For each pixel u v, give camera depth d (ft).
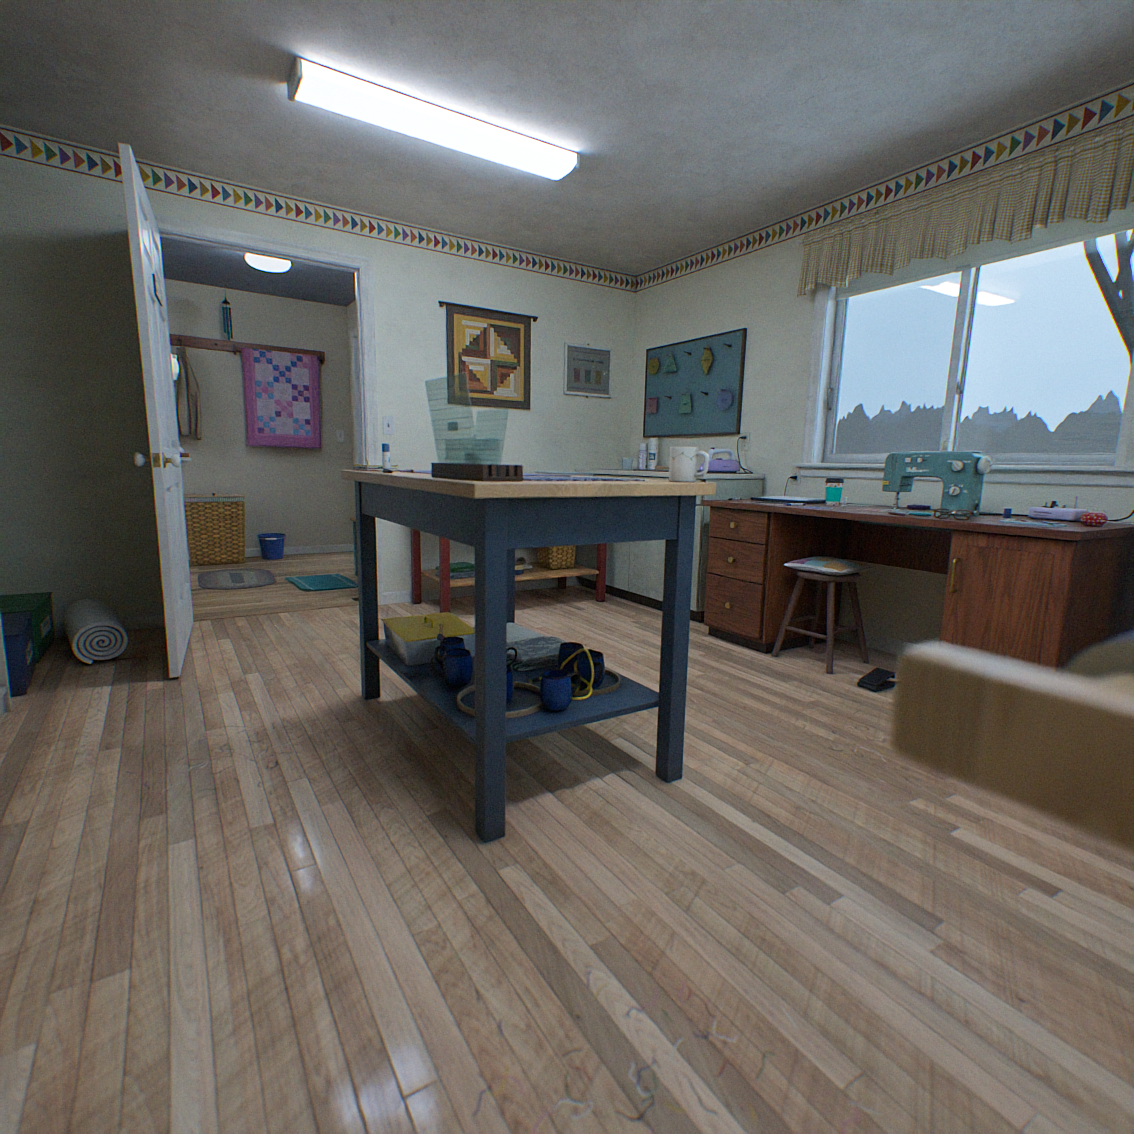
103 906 4.526
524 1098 3.224
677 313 14.852
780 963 4.108
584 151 9.805
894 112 8.664
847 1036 3.616
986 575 7.628
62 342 10.404
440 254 13.359
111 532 11.085
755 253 12.862
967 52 7.461
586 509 5.356
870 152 9.732
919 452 9.026
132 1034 3.559
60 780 6.218
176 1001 3.762
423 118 8.650
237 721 7.604
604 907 4.566
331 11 6.970
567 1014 3.696
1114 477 8.308
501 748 5.226
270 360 19.041
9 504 10.351
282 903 4.557
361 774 6.384
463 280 13.695
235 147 10.054
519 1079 3.317
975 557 7.715
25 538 10.512
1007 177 8.900
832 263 11.093
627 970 4.015
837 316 11.712
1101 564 7.359
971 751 1.269
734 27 7.048
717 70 7.788
